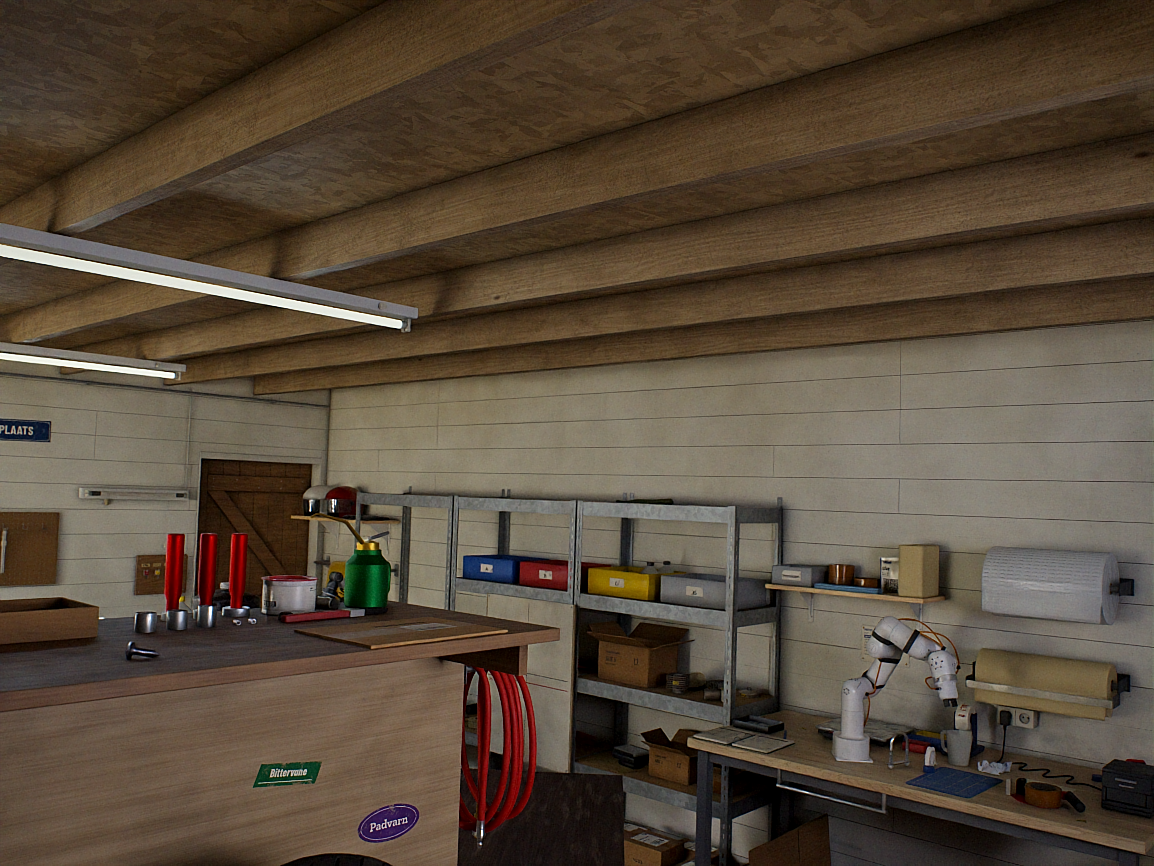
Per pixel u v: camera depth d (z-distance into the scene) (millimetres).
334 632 1357
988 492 3758
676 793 4175
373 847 1493
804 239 2316
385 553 6303
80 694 977
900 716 3934
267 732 1362
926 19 1438
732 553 4063
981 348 3812
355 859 1183
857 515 4119
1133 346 3446
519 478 5512
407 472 6203
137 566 5794
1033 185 1966
